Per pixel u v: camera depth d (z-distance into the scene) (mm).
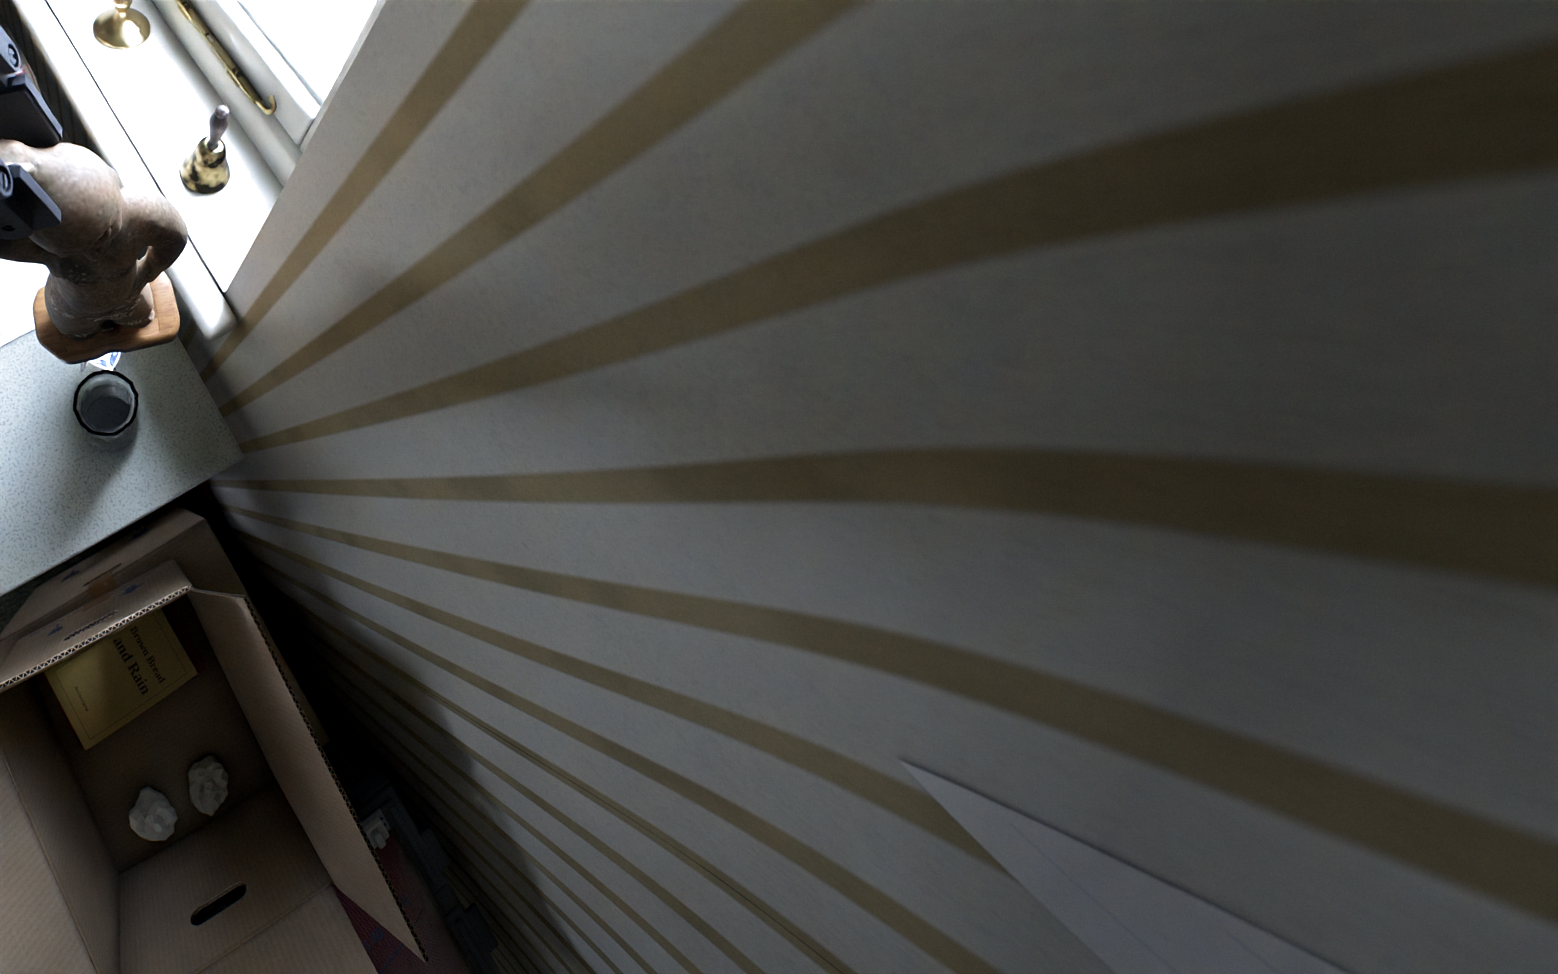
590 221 178
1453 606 79
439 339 284
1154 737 102
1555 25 63
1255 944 107
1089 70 77
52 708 757
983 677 116
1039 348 90
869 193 104
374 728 798
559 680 295
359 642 669
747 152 125
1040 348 90
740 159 127
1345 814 93
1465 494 75
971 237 92
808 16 102
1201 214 75
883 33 93
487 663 373
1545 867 86
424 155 240
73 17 721
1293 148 71
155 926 551
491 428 272
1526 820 84
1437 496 76
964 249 94
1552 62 63
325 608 758
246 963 460
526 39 172
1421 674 83
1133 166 77
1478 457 73
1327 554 82
